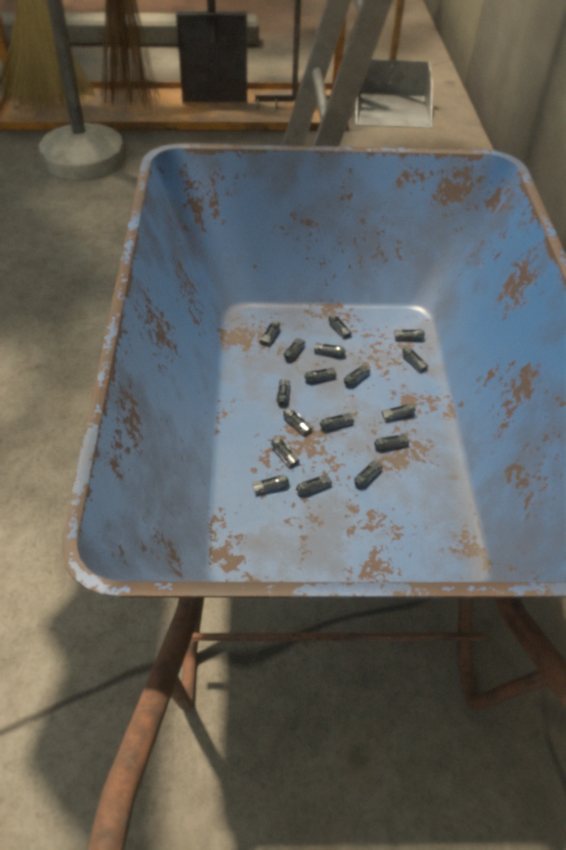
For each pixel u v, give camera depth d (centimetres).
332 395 117.4
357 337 126.6
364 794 112.4
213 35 241.0
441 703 121.9
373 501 104.2
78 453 154.2
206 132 244.6
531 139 210.8
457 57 279.3
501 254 116.6
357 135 246.3
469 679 122.5
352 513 102.7
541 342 101.4
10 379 167.7
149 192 113.2
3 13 283.0
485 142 245.7
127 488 82.9
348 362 122.5
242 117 251.1
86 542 72.6
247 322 128.3
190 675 121.8
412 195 124.4
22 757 114.5
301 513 102.5
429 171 122.9
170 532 89.7
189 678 121.3
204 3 318.8
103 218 210.4
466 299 122.4
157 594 67.7
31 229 205.9
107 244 202.3
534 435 97.2
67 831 107.9
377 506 103.6
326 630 129.9
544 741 118.4
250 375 119.8
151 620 130.1
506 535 96.6
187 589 68.1
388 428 113.2
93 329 179.5
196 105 255.9
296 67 250.8
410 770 114.9
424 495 105.1
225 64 249.3
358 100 262.3
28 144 236.3
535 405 98.8
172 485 93.6
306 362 122.2
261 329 127.2
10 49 234.8
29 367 170.4
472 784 113.8
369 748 116.9
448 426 113.8
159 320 103.7
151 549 84.2
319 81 206.5
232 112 253.3
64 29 201.5
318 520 101.8
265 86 264.9
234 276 129.4
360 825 109.6
